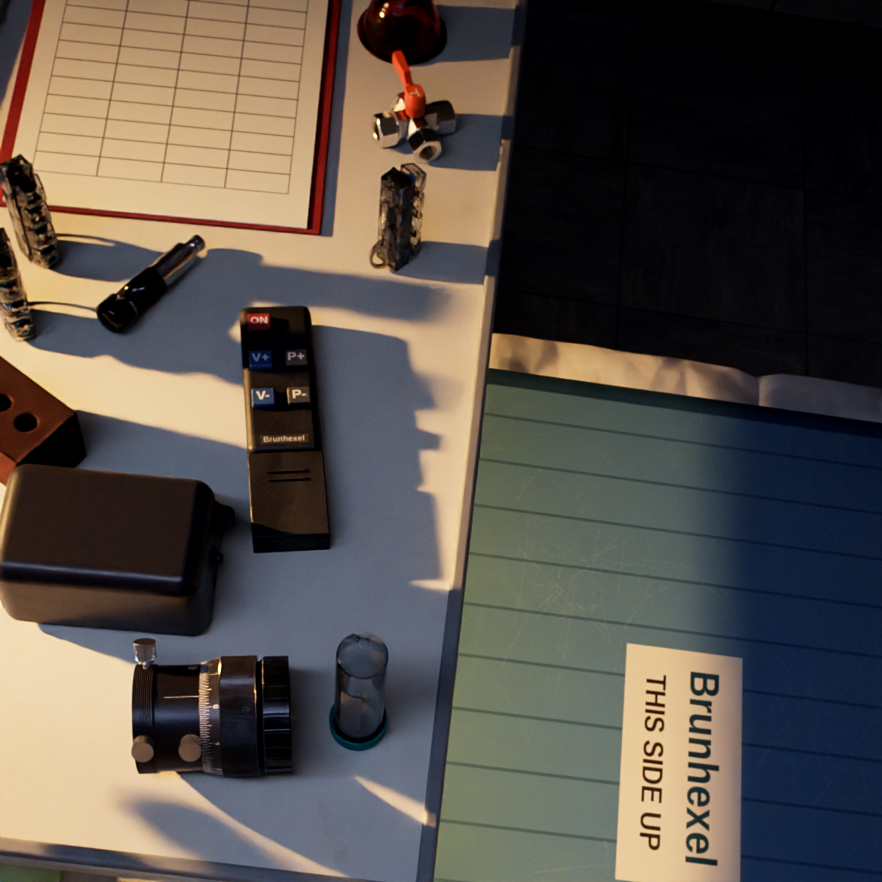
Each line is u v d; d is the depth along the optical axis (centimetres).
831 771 114.5
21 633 82.9
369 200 99.8
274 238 97.4
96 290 93.9
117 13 104.1
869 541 124.4
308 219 98.0
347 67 105.0
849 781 114.3
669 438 126.7
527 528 121.1
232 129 100.6
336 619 85.5
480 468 123.2
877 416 130.6
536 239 220.5
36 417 83.5
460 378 94.1
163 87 101.5
